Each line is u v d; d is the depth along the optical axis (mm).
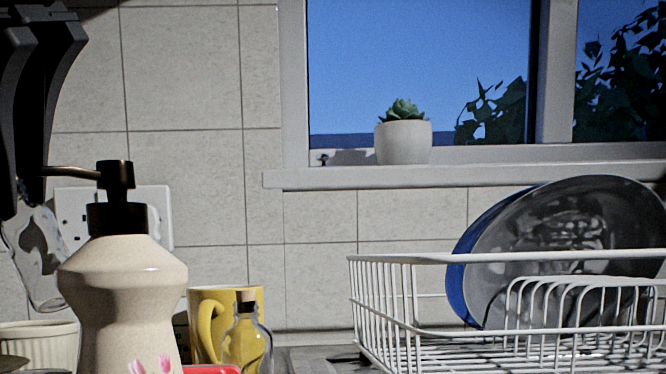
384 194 870
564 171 873
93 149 846
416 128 901
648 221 615
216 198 863
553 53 1015
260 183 862
